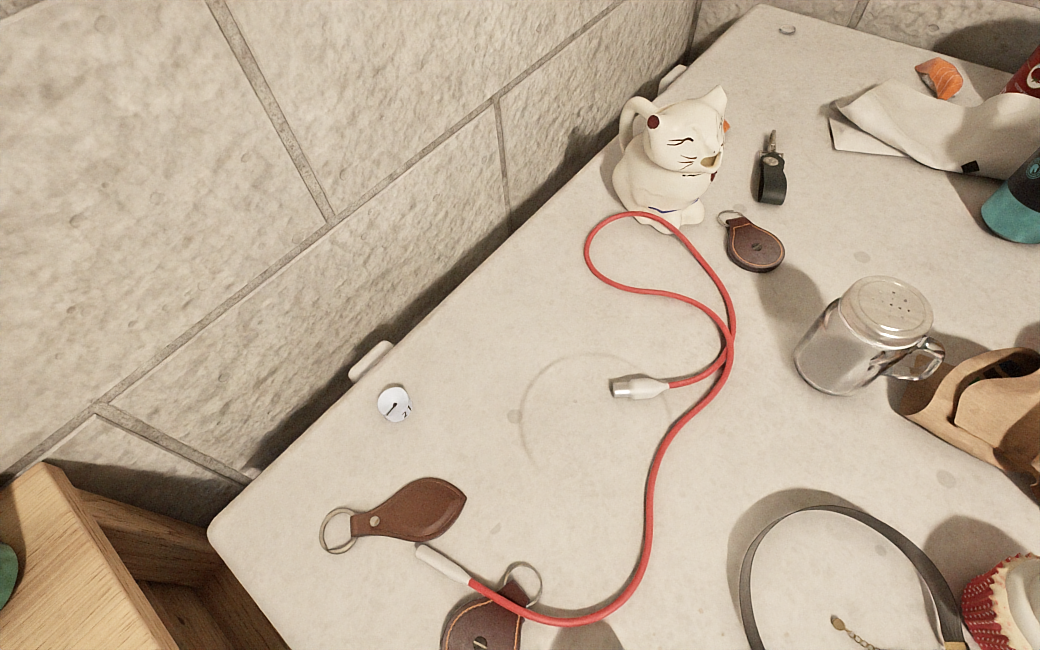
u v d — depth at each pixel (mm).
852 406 382
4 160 259
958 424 339
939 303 425
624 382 394
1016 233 438
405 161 482
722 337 421
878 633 306
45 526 325
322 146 402
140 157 307
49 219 287
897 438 367
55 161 276
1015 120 472
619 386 390
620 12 640
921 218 475
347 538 356
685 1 766
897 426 372
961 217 472
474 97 511
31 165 269
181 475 469
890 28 664
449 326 446
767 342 416
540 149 663
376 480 377
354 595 336
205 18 295
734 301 440
